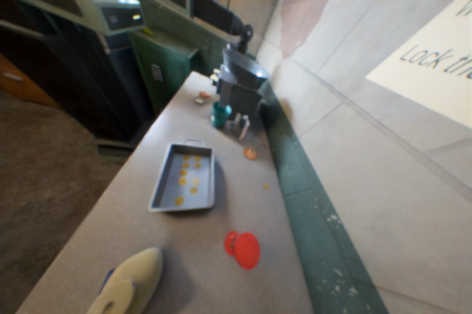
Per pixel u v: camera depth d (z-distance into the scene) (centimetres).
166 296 19.8
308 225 31.9
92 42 54.3
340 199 25.9
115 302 12.6
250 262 19.2
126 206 24.6
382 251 18.9
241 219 32.4
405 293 16.3
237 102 50.4
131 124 90.3
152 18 97.3
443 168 15.4
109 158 90.0
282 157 48.4
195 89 64.7
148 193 27.5
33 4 33.7
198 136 44.6
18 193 70.0
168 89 109.0
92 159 94.4
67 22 45.4
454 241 13.9
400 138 19.3
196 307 20.4
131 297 13.3
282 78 60.8
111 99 68.9
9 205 66.3
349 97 28.0
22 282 55.1
